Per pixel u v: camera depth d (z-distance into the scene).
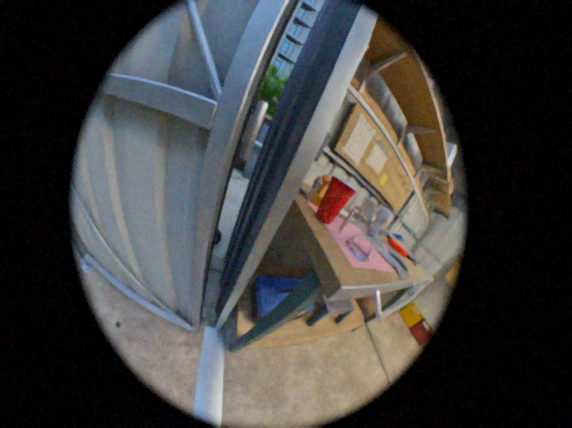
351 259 0.212
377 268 0.234
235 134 0.141
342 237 0.284
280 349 0.654
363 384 0.503
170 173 0.203
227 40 0.109
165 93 0.110
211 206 0.176
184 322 0.487
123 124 0.144
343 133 0.621
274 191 0.248
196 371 0.391
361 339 0.864
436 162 0.611
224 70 0.126
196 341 0.508
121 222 0.255
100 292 0.354
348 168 0.760
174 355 0.397
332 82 0.152
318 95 0.169
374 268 0.222
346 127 0.606
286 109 0.384
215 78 0.115
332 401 0.411
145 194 0.205
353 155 0.688
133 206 0.218
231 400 0.342
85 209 0.219
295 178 0.223
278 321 0.268
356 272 0.183
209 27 0.106
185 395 0.280
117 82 0.091
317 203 0.407
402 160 0.728
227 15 0.100
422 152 0.691
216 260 1.015
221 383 0.393
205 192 0.166
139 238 0.262
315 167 0.767
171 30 0.092
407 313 1.236
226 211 1.651
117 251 0.309
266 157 0.459
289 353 0.647
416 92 0.365
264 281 0.672
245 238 0.384
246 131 0.178
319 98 0.167
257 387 0.432
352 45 0.122
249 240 0.339
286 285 0.715
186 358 0.417
